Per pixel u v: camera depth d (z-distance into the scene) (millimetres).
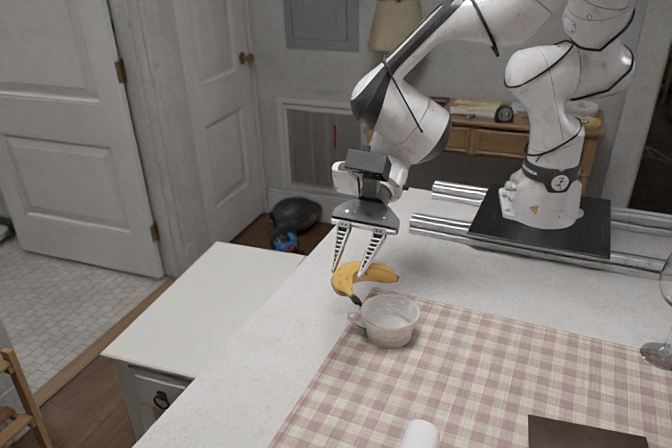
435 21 828
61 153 2533
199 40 2476
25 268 2830
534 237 1190
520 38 820
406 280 1138
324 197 3122
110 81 2236
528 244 1171
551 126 1127
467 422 806
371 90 878
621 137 2370
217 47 2608
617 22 952
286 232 2810
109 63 2196
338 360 929
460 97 2578
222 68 2685
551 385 867
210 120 2646
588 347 943
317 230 3112
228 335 1378
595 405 829
